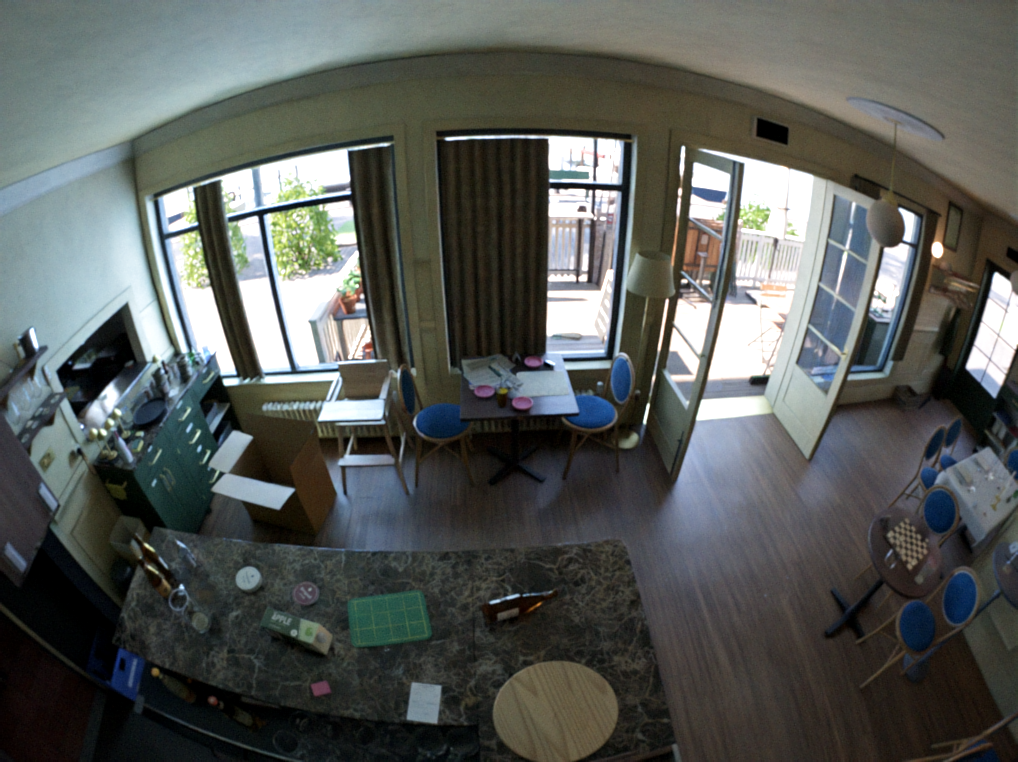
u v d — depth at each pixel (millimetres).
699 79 2134
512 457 3278
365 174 2549
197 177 2286
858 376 3729
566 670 1002
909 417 3573
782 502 2870
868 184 2421
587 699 922
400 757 900
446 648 1078
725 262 2224
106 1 239
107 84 617
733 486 3062
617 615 1157
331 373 3358
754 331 5195
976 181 1337
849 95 1205
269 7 665
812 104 1904
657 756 627
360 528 2818
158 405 2355
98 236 1861
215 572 1198
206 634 986
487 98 2286
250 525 2746
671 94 2278
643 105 2330
